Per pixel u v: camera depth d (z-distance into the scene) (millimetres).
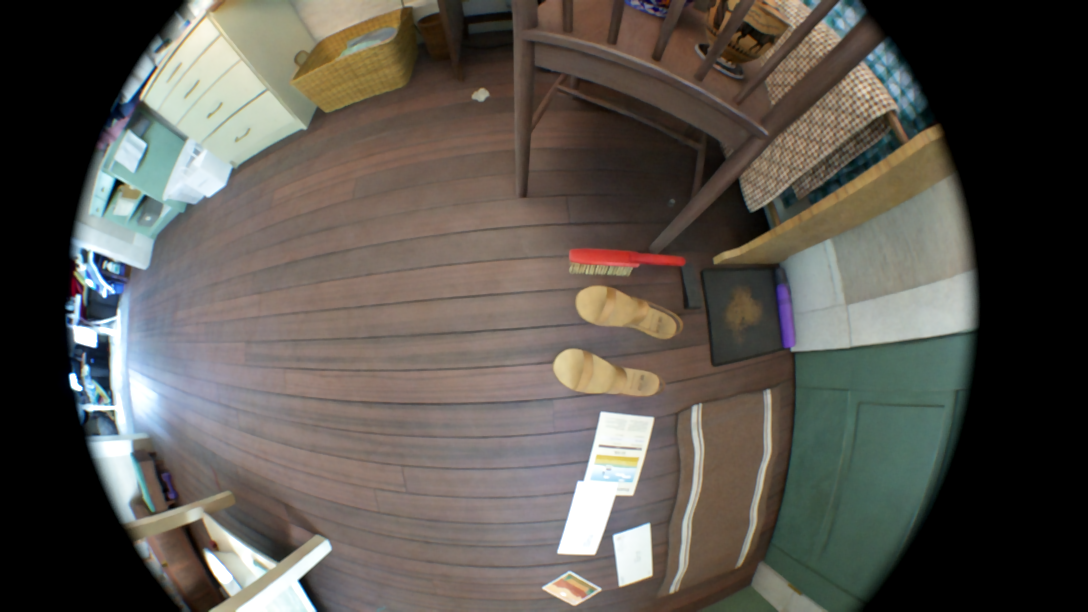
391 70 687
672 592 500
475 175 717
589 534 566
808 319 545
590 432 614
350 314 667
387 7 611
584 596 526
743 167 311
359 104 793
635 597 515
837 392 411
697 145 500
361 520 576
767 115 215
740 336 633
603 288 649
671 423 610
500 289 668
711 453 585
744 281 656
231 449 597
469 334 654
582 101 760
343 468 602
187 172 590
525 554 562
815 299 517
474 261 680
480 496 593
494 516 583
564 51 286
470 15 727
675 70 243
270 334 663
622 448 604
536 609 520
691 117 300
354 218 709
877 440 225
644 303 582
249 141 682
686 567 519
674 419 612
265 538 535
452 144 738
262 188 755
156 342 675
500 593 535
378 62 628
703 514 554
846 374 385
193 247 742
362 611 497
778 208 624
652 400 621
